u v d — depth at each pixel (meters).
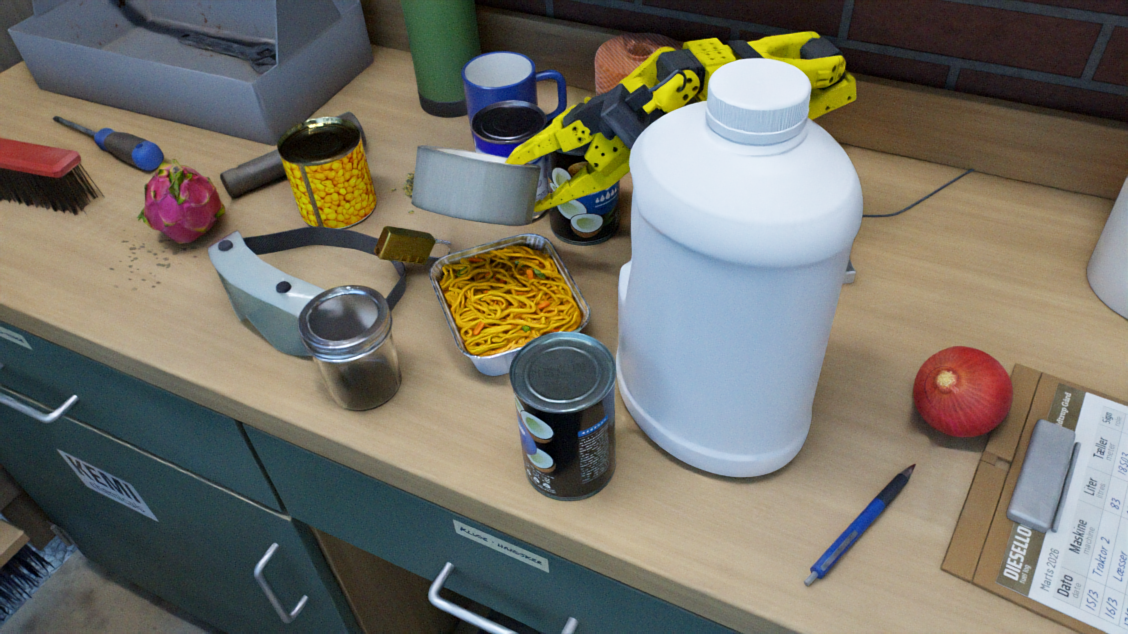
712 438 0.628
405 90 1.101
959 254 0.831
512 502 0.659
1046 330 0.756
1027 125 0.863
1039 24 0.829
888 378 0.726
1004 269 0.813
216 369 0.773
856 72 0.944
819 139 0.506
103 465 1.093
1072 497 0.632
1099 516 0.620
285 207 0.938
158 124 1.073
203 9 1.225
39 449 1.187
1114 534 0.610
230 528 1.026
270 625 1.274
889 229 0.862
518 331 0.735
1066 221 0.857
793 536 0.627
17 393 1.057
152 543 1.261
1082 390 0.702
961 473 0.657
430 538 0.769
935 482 0.653
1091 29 0.812
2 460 1.341
